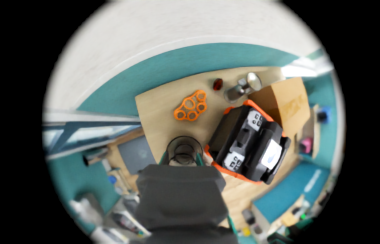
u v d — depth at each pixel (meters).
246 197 1.299
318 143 0.792
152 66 0.146
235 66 0.243
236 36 0.108
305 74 0.401
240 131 0.124
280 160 0.114
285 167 1.352
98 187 0.678
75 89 0.070
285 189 1.018
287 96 0.144
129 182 1.116
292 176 1.154
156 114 0.223
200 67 0.212
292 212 0.585
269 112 0.175
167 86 0.220
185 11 0.054
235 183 1.244
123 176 1.061
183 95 0.225
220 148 0.147
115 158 1.077
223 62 0.208
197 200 0.057
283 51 0.142
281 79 0.246
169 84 0.220
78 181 0.425
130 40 0.069
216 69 0.243
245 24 0.077
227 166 0.129
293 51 0.128
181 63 0.172
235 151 0.130
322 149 0.706
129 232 0.620
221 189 0.089
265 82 0.241
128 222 0.617
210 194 0.063
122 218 0.585
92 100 0.131
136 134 1.087
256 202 1.170
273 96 0.146
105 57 0.069
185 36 0.099
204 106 0.231
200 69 0.222
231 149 0.126
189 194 0.062
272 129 0.114
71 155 0.453
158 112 0.223
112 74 0.108
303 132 1.230
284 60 0.200
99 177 0.776
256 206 1.084
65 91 0.053
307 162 1.107
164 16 0.055
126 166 1.094
